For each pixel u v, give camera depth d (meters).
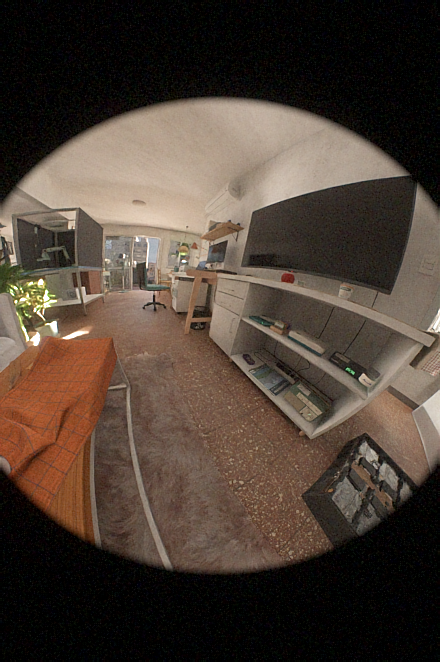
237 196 1.060
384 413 0.507
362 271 0.328
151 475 0.252
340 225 0.328
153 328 1.398
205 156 0.553
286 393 0.634
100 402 0.223
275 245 0.708
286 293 0.922
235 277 0.809
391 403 0.589
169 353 1.027
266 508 0.177
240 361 0.955
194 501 0.193
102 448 0.272
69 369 0.236
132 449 0.316
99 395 0.231
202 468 0.310
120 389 0.584
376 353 0.408
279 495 0.219
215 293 1.110
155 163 0.590
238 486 0.266
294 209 0.488
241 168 0.705
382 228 0.183
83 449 0.102
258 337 1.073
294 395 0.582
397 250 0.172
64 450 0.081
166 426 0.449
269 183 0.661
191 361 0.986
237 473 0.318
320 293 0.376
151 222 2.520
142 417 0.469
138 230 2.750
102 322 1.301
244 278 0.734
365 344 0.461
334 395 0.621
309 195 0.369
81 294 1.216
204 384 0.789
